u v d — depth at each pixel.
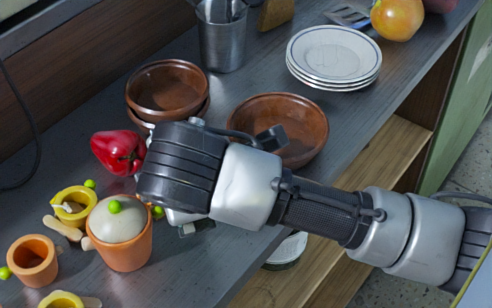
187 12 0.986
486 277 0.120
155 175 0.495
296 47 0.928
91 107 0.871
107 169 0.784
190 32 1.007
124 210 0.631
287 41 0.992
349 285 1.550
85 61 0.838
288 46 0.923
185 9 0.977
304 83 0.914
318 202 0.518
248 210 0.500
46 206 0.738
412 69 0.944
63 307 0.614
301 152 0.802
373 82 0.919
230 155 0.508
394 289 1.679
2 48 0.703
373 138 1.384
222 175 0.506
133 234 0.626
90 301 0.625
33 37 0.737
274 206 0.508
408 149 1.360
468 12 1.071
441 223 0.520
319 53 0.935
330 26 0.964
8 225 0.716
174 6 0.949
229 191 0.501
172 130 0.495
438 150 1.531
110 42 0.863
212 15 0.930
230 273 0.675
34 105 0.793
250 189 0.497
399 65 0.951
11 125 0.773
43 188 0.759
